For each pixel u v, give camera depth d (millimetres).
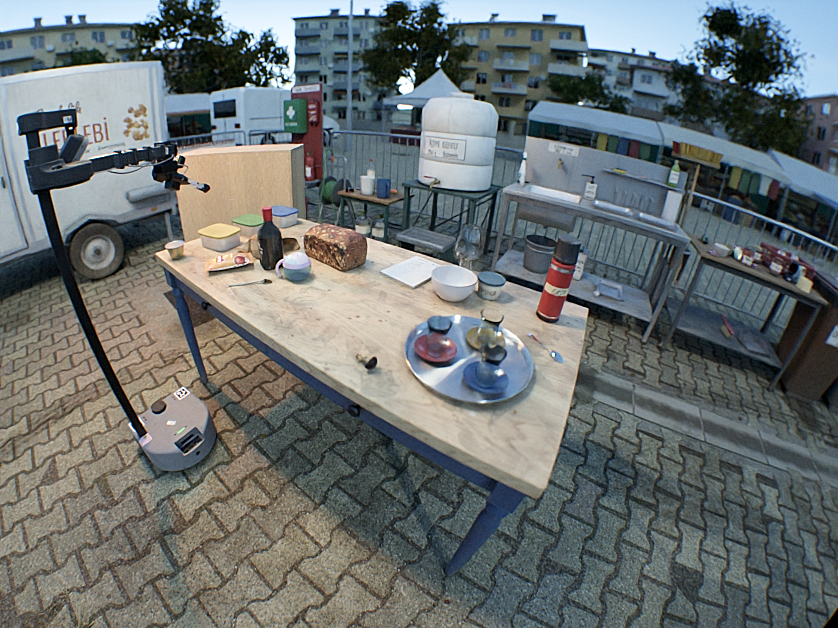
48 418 1223
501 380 702
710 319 1889
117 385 996
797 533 546
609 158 2200
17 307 2068
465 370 727
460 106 2434
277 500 1114
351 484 1204
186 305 1434
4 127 1594
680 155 1770
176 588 737
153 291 2481
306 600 783
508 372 738
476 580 843
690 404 1448
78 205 2357
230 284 1082
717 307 2476
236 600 748
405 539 999
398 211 4709
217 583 787
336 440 1400
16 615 420
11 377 1391
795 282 1231
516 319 947
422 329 884
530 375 705
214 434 1311
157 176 1010
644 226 1775
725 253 1524
